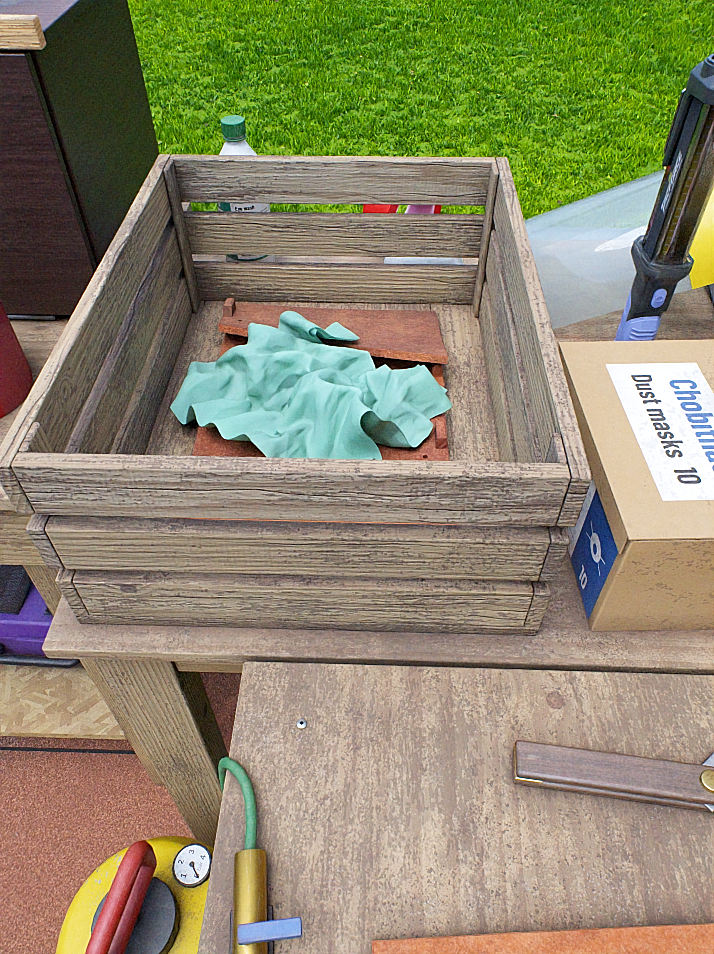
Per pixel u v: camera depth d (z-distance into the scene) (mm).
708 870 479
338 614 587
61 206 728
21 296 809
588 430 592
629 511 527
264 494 478
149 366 754
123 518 521
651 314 712
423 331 833
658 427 589
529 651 592
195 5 13986
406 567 534
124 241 669
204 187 819
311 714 555
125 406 677
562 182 8580
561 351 663
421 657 589
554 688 569
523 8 13686
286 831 496
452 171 795
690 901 466
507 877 476
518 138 9474
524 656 588
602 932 437
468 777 521
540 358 551
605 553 564
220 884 474
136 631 607
